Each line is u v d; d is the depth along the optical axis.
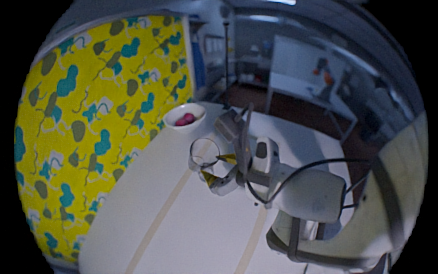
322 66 1.181
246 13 1.792
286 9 1.232
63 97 0.125
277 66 2.270
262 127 0.736
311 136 0.679
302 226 0.159
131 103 0.468
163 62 0.542
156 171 0.537
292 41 1.643
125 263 0.222
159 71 0.548
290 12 1.316
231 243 0.334
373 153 1.472
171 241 0.331
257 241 0.332
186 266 0.270
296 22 1.481
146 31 0.328
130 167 0.549
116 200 0.413
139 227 0.349
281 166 0.183
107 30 0.155
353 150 1.605
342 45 1.190
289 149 0.609
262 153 0.205
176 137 0.694
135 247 0.287
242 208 0.422
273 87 1.616
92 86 0.240
